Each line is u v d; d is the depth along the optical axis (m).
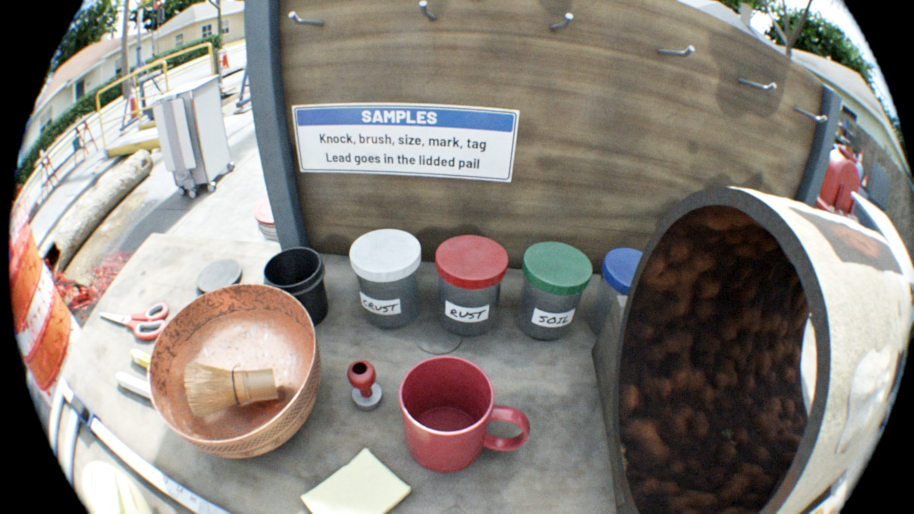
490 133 0.459
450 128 0.458
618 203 0.508
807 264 0.121
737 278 0.322
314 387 0.311
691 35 0.347
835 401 0.086
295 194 0.514
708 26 0.333
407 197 0.523
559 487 0.318
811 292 0.116
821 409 0.090
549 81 0.413
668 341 0.348
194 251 0.576
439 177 0.502
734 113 0.400
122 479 0.170
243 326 0.399
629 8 0.342
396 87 0.427
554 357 0.456
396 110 0.445
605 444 0.357
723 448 0.288
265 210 1.599
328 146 0.478
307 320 0.367
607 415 0.374
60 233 1.489
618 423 0.331
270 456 0.318
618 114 0.429
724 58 0.355
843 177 0.799
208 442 0.225
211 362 0.366
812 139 0.388
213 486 0.270
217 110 2.398
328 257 0.588
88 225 1.869
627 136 0.446
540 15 0.363
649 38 0.362
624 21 0.354
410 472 0.328
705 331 0.350
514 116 0.443
